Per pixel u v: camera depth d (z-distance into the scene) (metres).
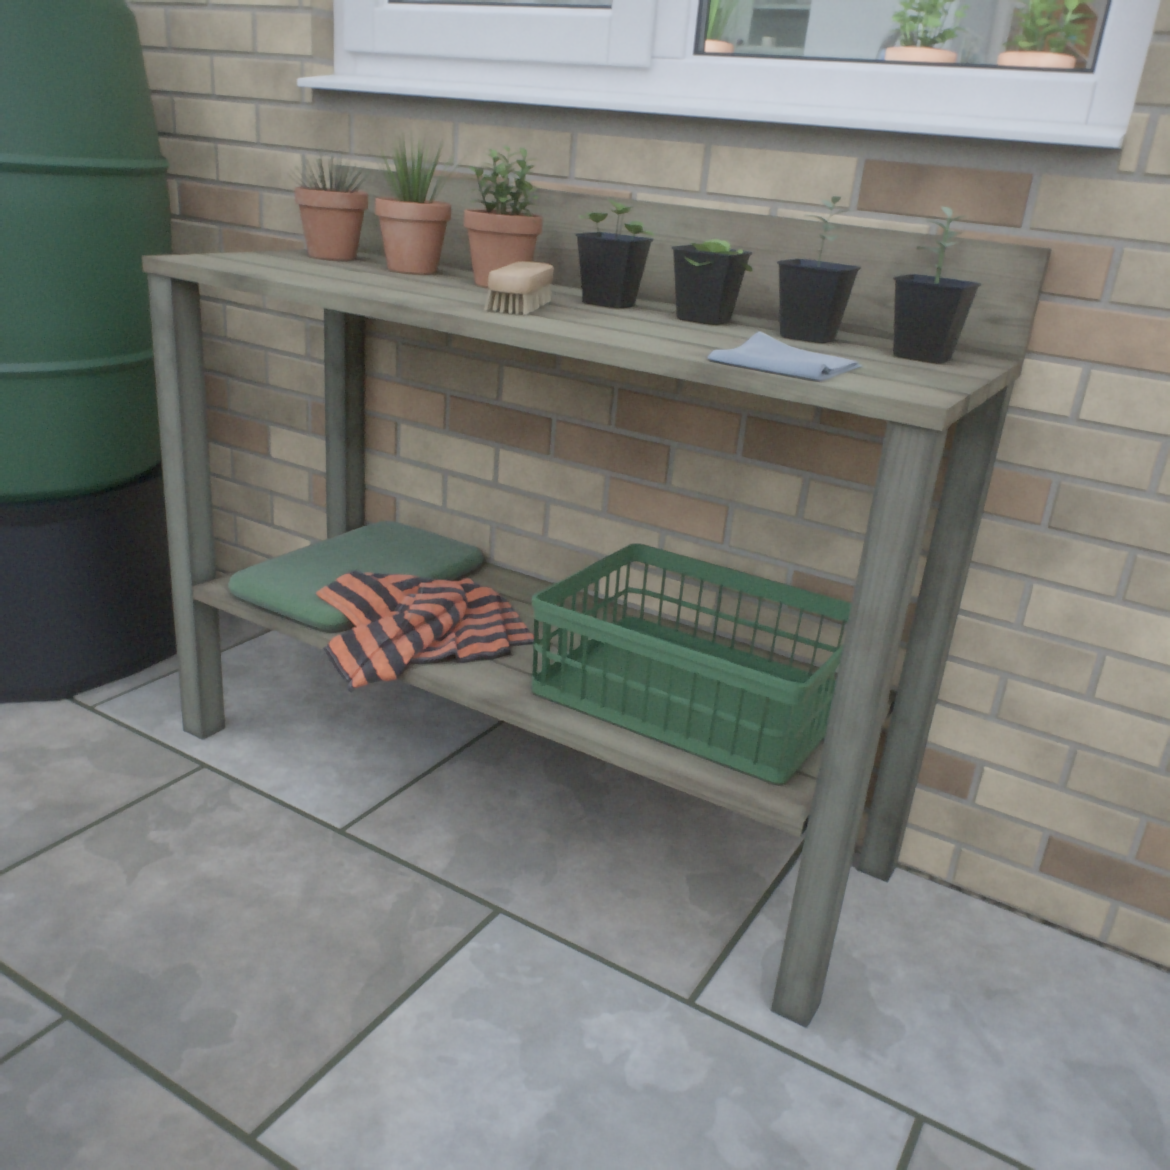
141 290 1.813
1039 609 1.450
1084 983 1.466
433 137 1.722
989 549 1.460
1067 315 1.324
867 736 1.177
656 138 1.533
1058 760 1.500
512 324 1.268
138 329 1.828
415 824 1.669
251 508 2.220
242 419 2.155
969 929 1.550
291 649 2.182
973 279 1.346
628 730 1.414
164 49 1.968
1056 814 1.523
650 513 1.723
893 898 1.601
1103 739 1.457
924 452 1.051
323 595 1.626
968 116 1.360
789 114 1.390
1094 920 1.542
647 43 1.529
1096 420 1.343
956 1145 1.202
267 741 1.853
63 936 1.383
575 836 1.676
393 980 1.362
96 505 1.892
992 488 1.434
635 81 1.571
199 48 1.920
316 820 1.664
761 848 1.689
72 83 1.621
